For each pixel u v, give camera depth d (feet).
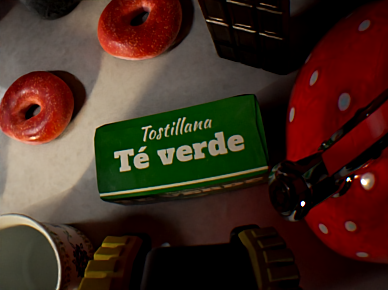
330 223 0.669
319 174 0.520
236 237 0.471
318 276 0.810
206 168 0.918
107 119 1.385
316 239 0.872
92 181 1.317
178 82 1.308
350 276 0.743
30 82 1.506
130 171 1.014
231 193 1.075
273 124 1.091
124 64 1.440
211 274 0.211
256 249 0.414
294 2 1.196
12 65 1.704
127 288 0.396
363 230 0.570
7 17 1.837
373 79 0.581
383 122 0.345
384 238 0.527
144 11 1.462
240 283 0.191
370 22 0.654
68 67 1.557
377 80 0.560
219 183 0.895
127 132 1.064
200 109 0.988
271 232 0.445
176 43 1.369
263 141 0.873
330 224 0.670
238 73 1.213
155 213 1.166
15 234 1.192
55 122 1.401
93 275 0.438
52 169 1.410
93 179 1.318
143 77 1.381
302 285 0.827
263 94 1.143
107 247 0.499
